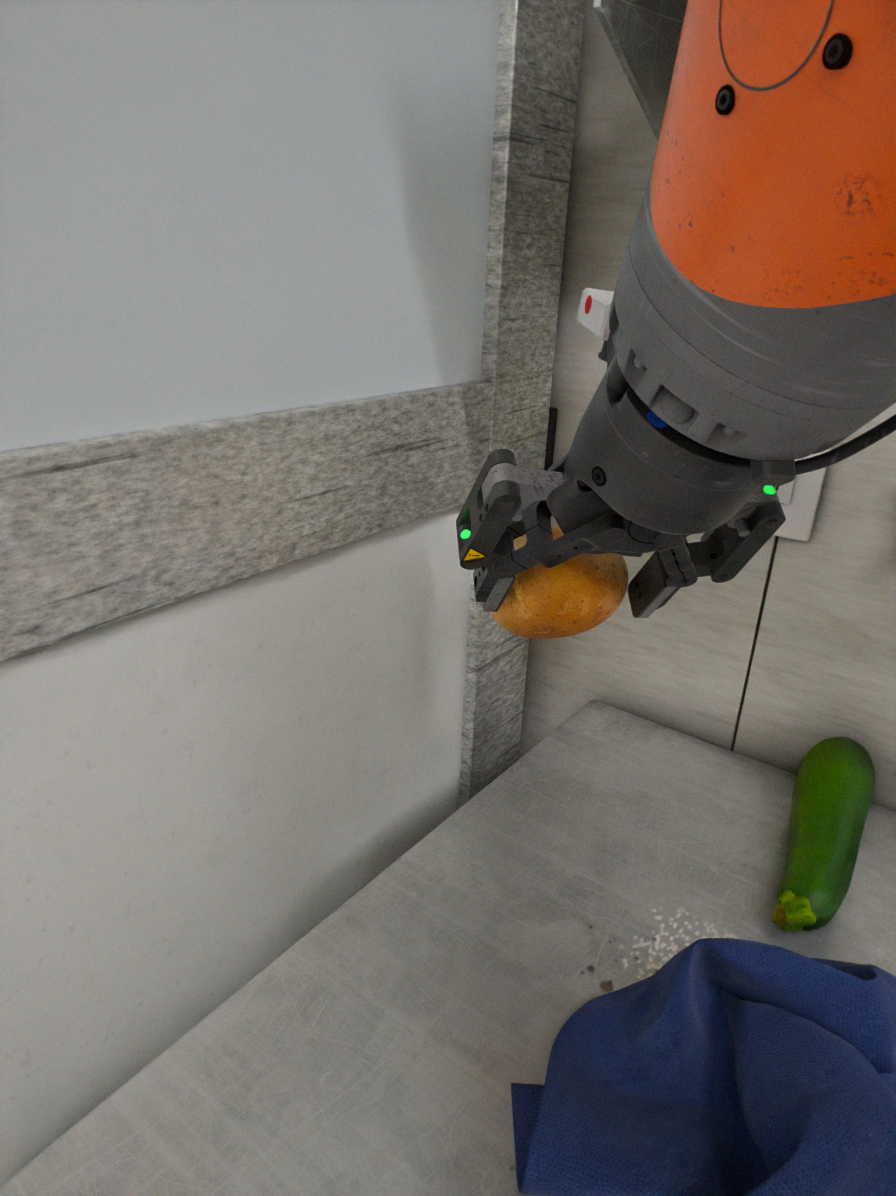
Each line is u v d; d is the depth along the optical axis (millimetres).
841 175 170
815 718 629
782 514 350
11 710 373
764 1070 354
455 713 710
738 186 190
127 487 377
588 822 573
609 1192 324
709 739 693
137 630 417
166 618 430
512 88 526
